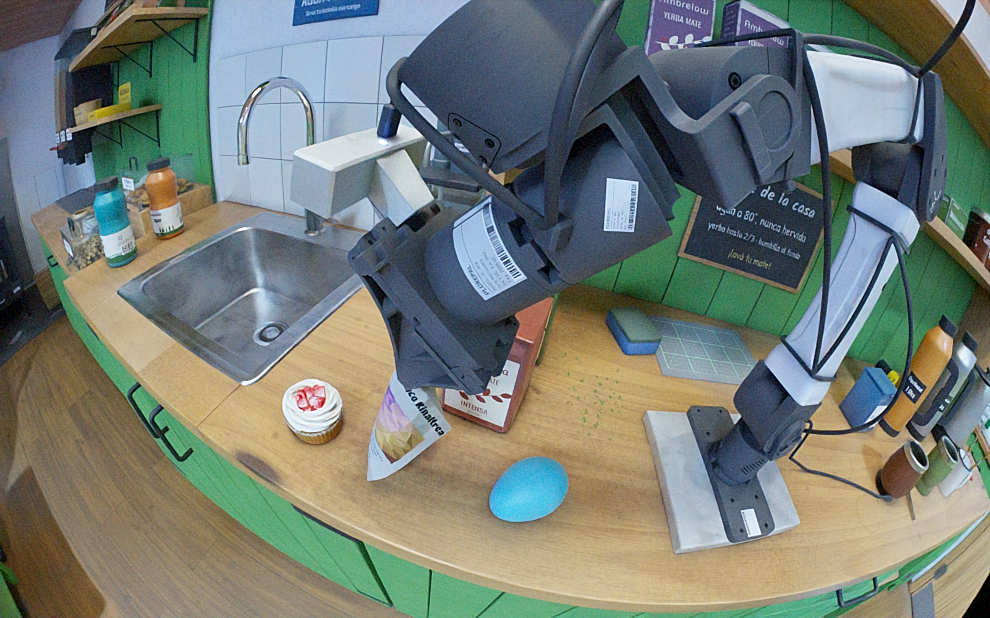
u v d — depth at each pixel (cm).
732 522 24.9
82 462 71.3
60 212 87.7
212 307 71.0
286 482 28.2
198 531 76.0
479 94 10.1
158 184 60.0
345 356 45.5
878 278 16.2
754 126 8.9
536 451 36.3
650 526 28.0
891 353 50.7
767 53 8.5
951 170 25.6
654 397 45.0
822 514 24.5
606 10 7.7
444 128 57.3
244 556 75.3
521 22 9.0
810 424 27.5
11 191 99.1
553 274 15.1
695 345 56.6
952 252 26.4
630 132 12.0
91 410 93.8
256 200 89.1
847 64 8.8
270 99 73.2
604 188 11.9
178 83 77.9
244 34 67.1
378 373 43.9
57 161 145.4
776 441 23.4
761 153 9.4
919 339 44.8
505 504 26.6
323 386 33.8
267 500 41.3
